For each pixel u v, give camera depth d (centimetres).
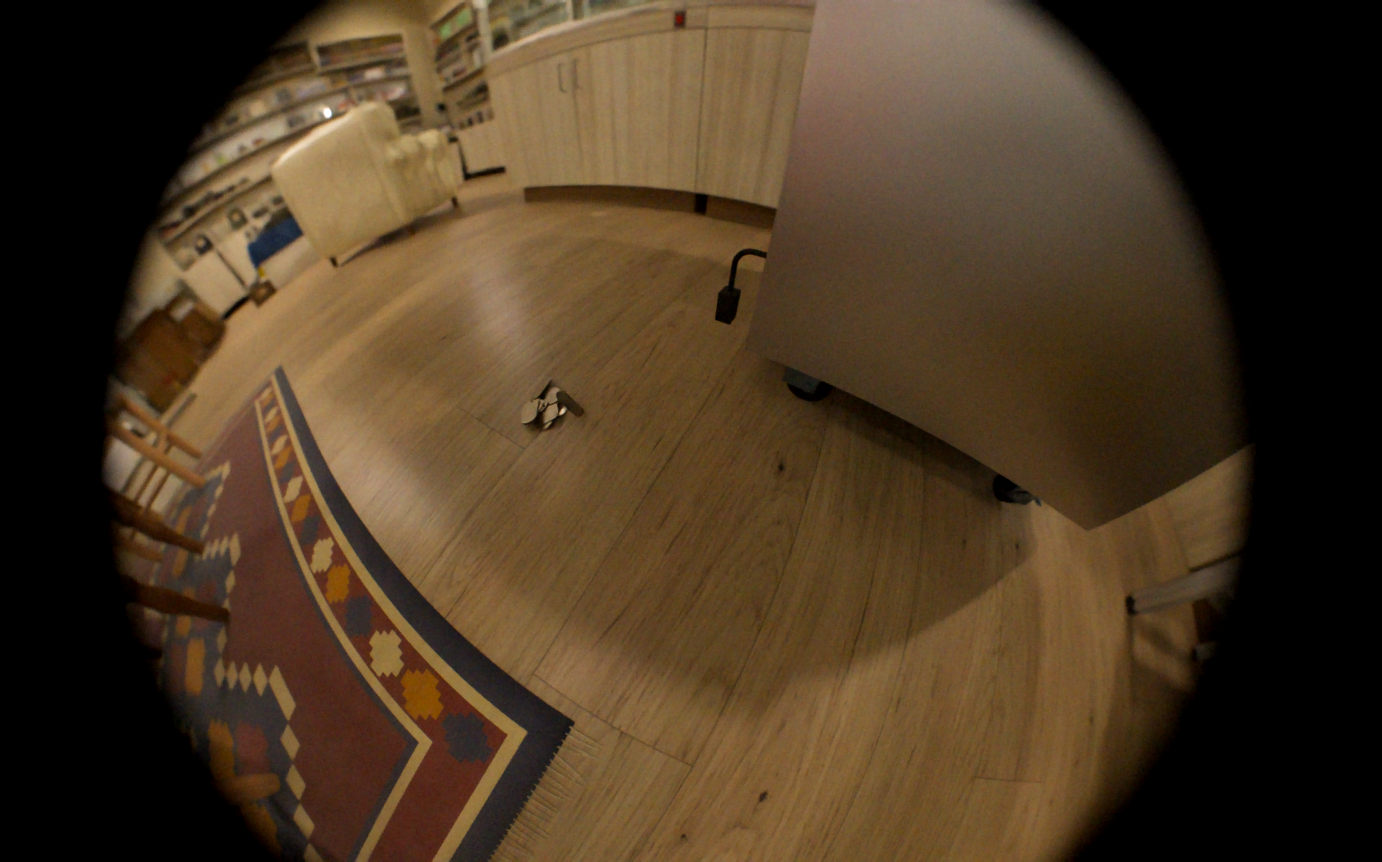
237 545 23.2
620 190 111.4
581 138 89.2
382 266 91.9
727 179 86.6
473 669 23.7
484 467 37.7
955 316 20.1
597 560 32.0
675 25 44.0
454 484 35.9
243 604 18.7
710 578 31.5
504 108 81.5
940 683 23.4
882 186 15.9
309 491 32.1
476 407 43.6
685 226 94.9
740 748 21.5
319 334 61.8
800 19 33.4
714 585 31.1
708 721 23.2
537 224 100.2
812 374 34.3
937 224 15.6
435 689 21.6
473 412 43.0
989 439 26.0
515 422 42.1
